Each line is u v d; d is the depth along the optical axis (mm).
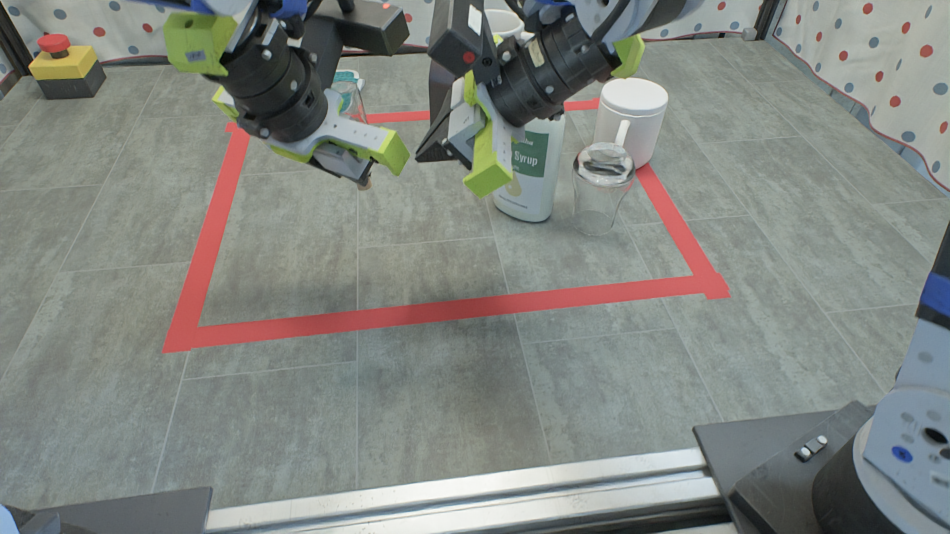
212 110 880
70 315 591
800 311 606
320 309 600
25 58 926
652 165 791
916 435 313
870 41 877
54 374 540
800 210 725
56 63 863
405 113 881
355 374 543
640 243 678
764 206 730
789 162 799
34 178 753
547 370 549
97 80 916
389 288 622
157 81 941
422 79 959
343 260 652
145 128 841
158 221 696
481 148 453
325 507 415
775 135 848
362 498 419
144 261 647
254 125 423
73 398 522
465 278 634
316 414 513
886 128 841
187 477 471
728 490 421
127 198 726
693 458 445
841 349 571
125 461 481
